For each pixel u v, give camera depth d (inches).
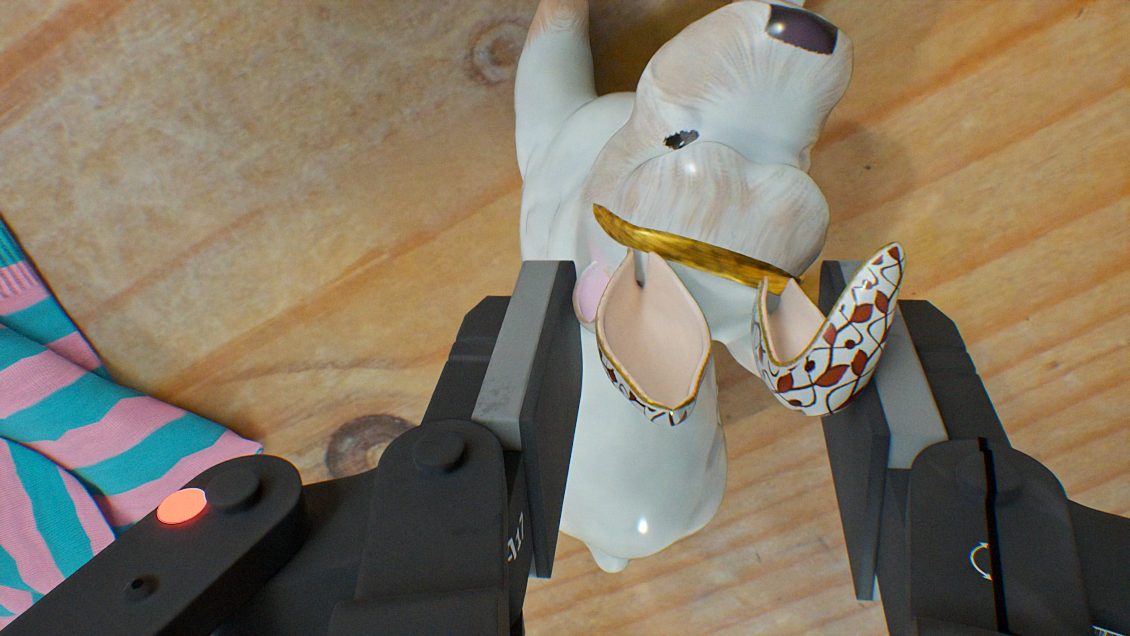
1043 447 8.36
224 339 8.41
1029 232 7.59
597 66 7.26
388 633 2.50
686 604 9.28
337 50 7.33
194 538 3.18
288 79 7.44
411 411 8.60
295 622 3.33
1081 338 7.93
